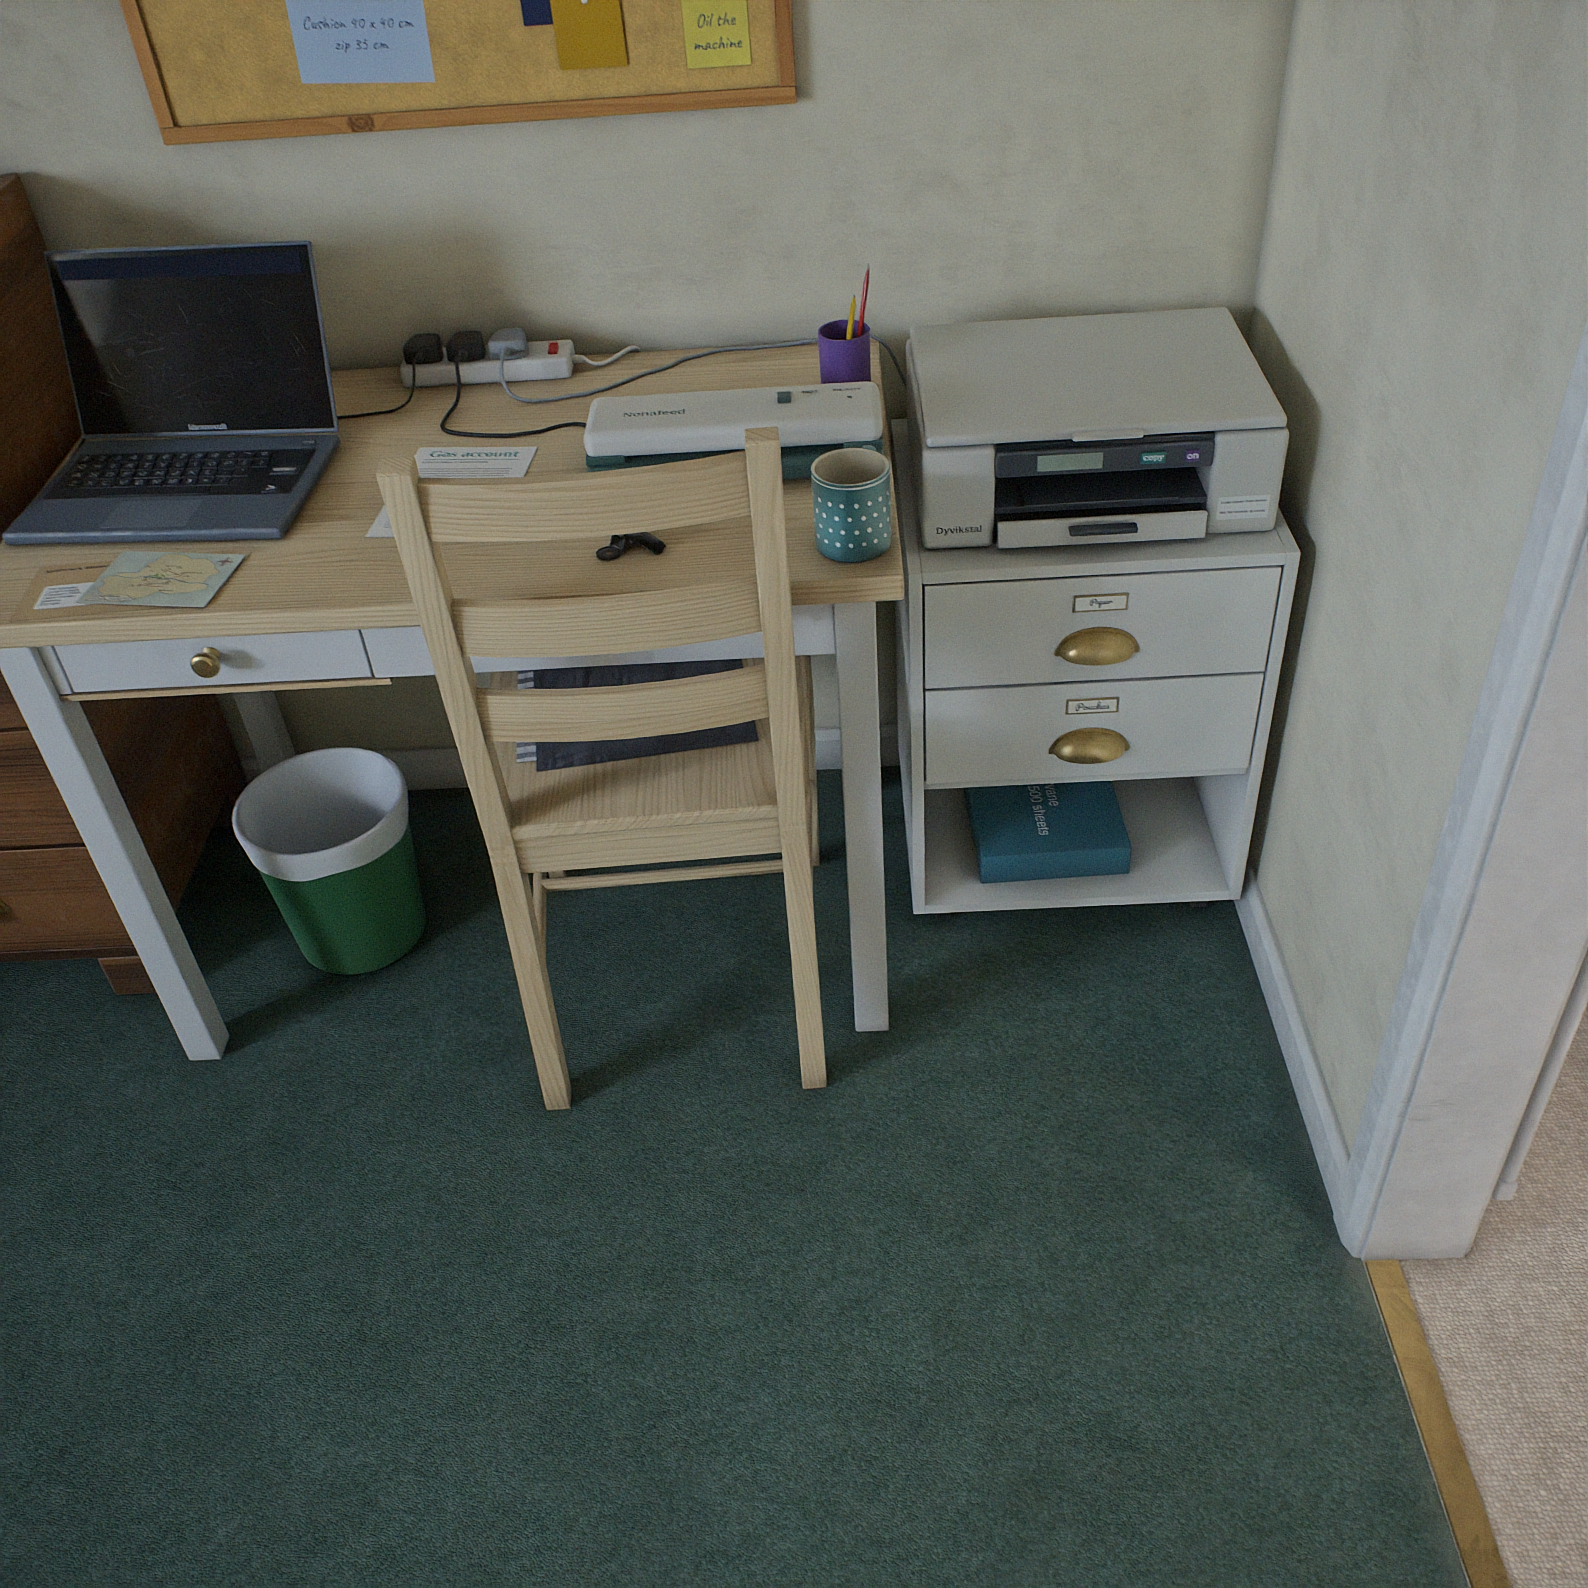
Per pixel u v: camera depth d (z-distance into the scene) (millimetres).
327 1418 1708
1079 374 1848
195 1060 2126
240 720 2479
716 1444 1657
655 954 2227
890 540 1625
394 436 1907
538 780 1824
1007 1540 1561
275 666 1706
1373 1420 1632
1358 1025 1750
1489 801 1337
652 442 1733
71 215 1956
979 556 1834
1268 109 1876
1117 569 1811
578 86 1846
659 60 1827
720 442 1733
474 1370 1742
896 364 2054
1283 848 2019
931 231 1971
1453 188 1374
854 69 1845
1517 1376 1659
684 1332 1762
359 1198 1932
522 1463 1655
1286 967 2031
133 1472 1674
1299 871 1952
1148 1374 1688
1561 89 1166
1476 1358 1678
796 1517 1592
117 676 1715
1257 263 1999
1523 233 1241
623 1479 1634
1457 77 1354
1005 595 1834
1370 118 1571
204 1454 1685
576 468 1813
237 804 2135
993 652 1888
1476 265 1333
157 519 1745
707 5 1788
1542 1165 1860
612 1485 1630
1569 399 1142
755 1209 1883
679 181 1930
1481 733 1330
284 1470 1665
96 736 2030
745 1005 2141
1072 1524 1569
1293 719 1946
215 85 1844
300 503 1768
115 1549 1611
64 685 1722
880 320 2048
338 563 1679
